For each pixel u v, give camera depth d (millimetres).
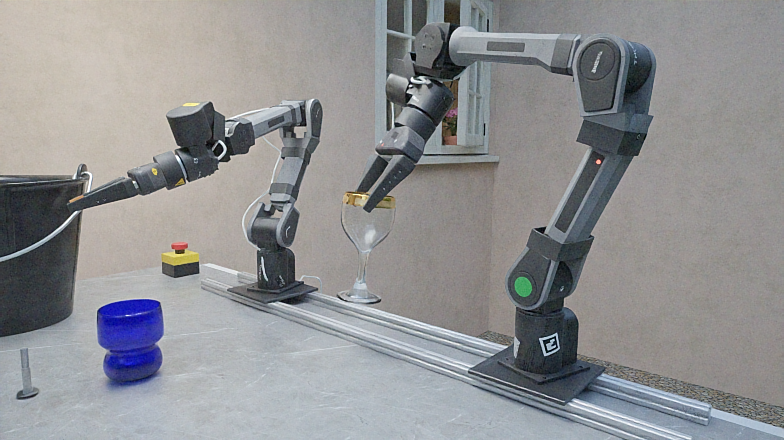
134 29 1488
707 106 2396
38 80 1323
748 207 2335
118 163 1491
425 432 607
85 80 1405
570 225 641
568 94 2802
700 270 2483
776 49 2214
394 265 2498
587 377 695
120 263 1522
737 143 2337
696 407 630
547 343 685
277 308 1019
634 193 2638
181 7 1586
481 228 3093
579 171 628
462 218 2921
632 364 2731
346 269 2248
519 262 679
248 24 1768
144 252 1572
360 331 886
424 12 4568
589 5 2685
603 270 2778
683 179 2490
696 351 2530
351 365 792
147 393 698
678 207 2516
